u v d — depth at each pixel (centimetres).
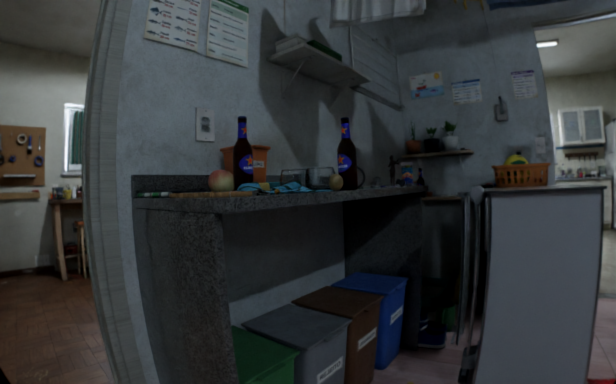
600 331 121.4
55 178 298.5
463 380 109.1
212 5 108.9
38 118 278.6
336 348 99.3
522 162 170.9
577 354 75.9
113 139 80.7
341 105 181.7
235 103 119.7
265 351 84.3
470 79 223.2
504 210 93.8
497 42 205.9
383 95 230.9
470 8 216.4
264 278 128.4
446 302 178.2
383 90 231.5
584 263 77.2
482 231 176.3
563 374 77.8
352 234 174.7
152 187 89.9
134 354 79.6
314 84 161.4
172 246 68.8
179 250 66.7
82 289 240.5
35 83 272.3
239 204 57.4
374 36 226.3
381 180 220.3
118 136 82.7
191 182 101.4
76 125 309.7
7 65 245.2
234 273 116.1
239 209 57.3
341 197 85.0
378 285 143.1
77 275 283.3
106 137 78.9
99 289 75.2
